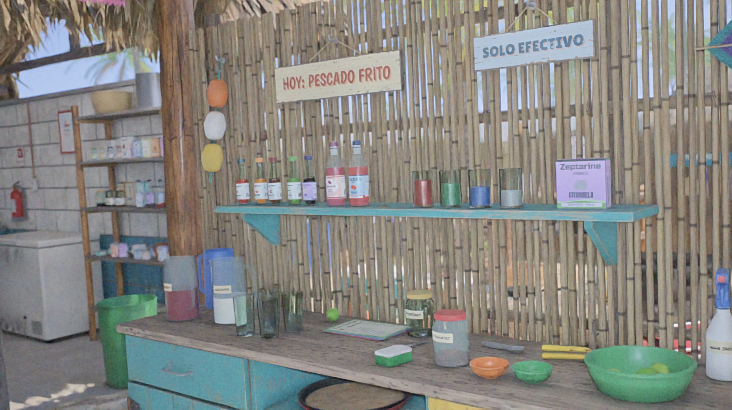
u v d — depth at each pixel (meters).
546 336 2.094
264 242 2.791
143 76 5.338
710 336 1.697
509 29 2.088
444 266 2.294
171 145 3.015
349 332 2.276
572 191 1.847
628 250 1.920
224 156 2.900
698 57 1.764
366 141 2.432
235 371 2.229
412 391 1.801
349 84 2.421
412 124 2.312
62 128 6.705
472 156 2.192
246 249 2.862
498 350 2.032
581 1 1.944
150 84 5.339
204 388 2.332
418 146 2.307
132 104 6.014
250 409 2.273
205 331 2.428
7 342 6.183
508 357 1.962
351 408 2.153
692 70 1.789
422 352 2.051
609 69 1.966
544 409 1.581
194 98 2.977
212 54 2.887
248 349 2.175
